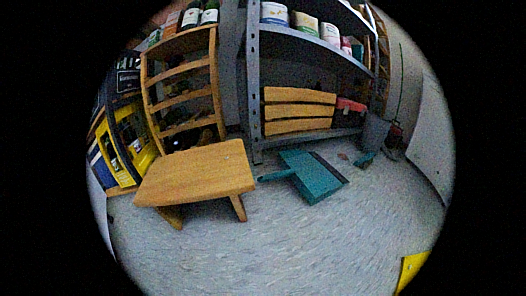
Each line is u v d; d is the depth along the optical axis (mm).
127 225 122
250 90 289
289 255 196
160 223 207
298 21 186
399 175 367
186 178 178
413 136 364
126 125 192
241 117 700
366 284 73
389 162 470
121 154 147
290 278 148
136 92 185
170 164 211
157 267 86
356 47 339
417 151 341
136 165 254
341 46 288
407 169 397
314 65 590
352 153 544
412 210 178
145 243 124
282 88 337
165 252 140
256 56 231
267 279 147
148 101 235
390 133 518
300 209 300
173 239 184
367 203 284
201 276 126
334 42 260
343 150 568
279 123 414
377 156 524
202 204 300
